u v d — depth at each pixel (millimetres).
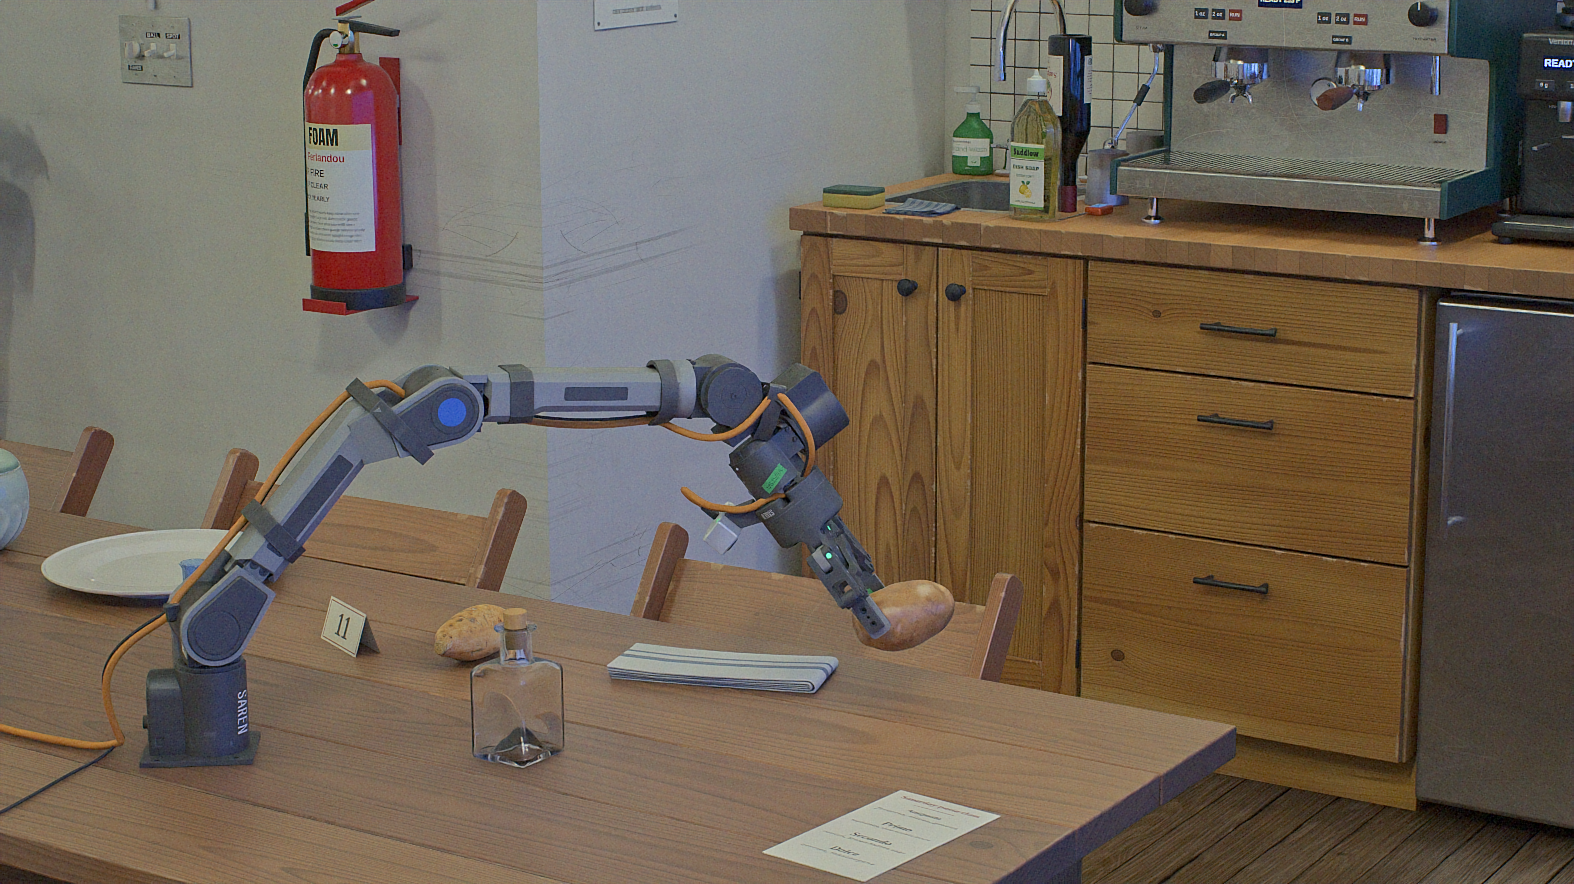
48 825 2384
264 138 4721
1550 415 4288
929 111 5410
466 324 4555
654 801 2434
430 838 2348
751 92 4888
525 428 4527
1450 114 4551
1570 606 4326
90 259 5000
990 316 4775
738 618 3095
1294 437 4503
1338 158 4668
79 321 5044
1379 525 4451
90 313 5025
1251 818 4566
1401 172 4519
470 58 4450
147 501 5034
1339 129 4658
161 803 2436
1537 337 4277
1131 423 4658
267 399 4827
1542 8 4644
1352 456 4455
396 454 2538
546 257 4453
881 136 5271
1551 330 4263
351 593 3089
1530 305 4284
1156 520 4665
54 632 2947
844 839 2337
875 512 4974
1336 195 4466
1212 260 4497
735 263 4906
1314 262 4403
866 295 4902
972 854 2307
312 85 4429
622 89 4572
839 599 2661
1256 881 4298
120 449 5047
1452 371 4315
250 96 4720
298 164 4690
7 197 5088
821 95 5079
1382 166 4597
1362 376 4421
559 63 4425
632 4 4563
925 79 5384
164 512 5015
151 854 2316
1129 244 4572
